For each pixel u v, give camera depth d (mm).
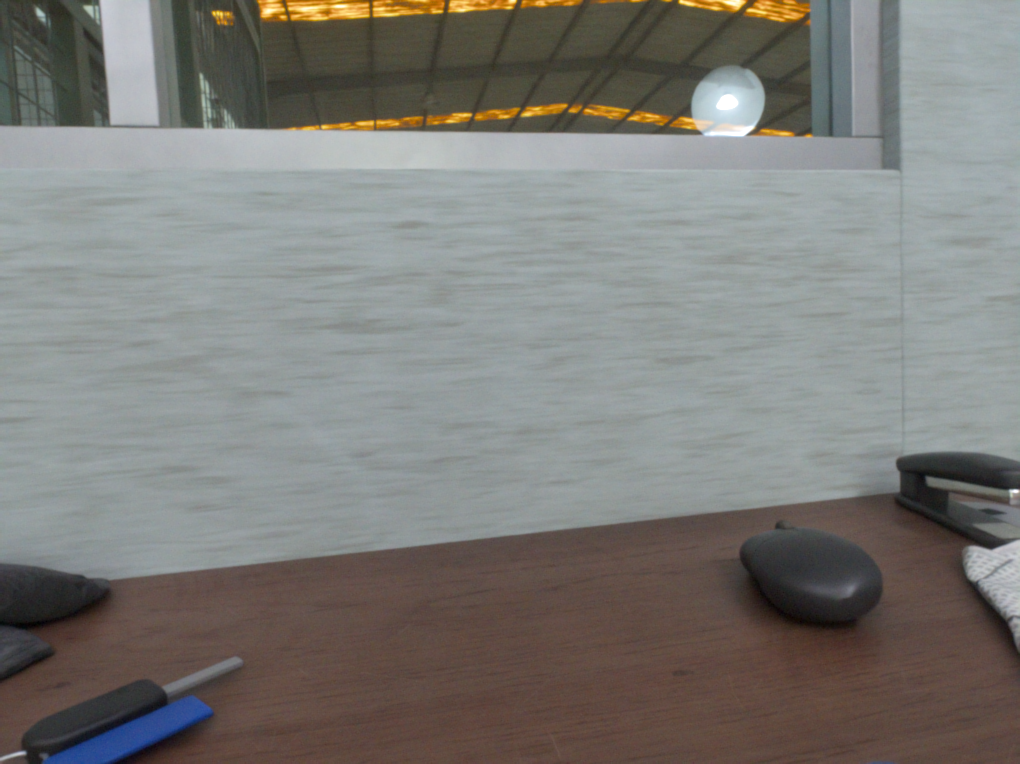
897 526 514
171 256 480
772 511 572
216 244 486
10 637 370
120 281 474
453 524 535
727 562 454
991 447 639
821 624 354
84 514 479
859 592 338
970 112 611
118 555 485
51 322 467
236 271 490
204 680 313
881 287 603
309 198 497
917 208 606
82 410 474
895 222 602
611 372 555
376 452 519
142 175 473
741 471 586
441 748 263
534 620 377
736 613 373
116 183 470
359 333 511
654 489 569
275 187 492
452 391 528
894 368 611
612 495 562
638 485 566
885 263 603
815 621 348
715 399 576
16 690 326
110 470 481
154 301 480
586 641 348
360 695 306
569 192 538
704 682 302
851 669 307
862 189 593
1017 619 323
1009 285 632
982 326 629
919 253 609
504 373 536
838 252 592
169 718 278
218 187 484
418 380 522
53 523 475
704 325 570
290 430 505
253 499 502
